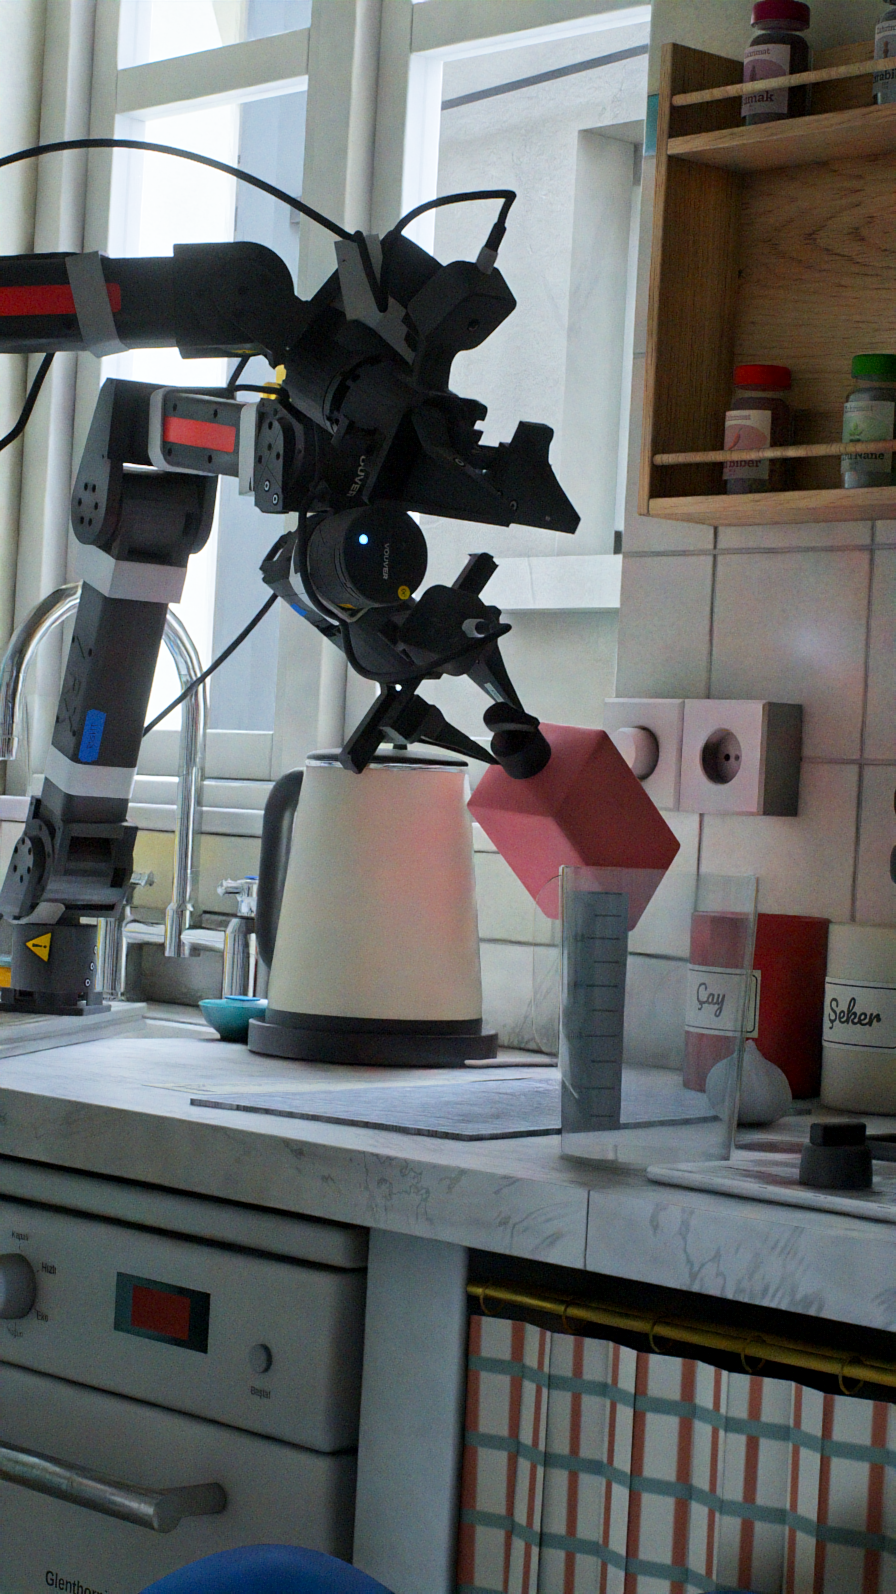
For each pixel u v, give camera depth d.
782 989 2.178
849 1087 2.105
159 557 2.290
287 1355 1.806
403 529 2.002
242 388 2.221
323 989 2.299
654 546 2.450
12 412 3.179
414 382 1.861
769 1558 1.568
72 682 2.305
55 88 3.171
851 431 2.223
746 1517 1.575
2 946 3.032
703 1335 1.598
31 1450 1.905
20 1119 1.962
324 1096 1.986
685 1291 1.838
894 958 2.093
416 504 1.813
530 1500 1.683
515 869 2.202
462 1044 2.304
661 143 2.340
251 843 2.794
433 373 1.869
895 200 2.281
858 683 2.295
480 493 1.798
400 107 2.826
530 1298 1.690
